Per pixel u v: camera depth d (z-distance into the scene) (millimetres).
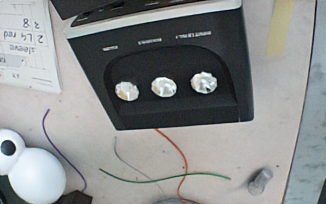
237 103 225
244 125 299
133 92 223
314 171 629
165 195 431
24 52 269
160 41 195
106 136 347
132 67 222
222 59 199
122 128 266
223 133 313
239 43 187
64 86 297
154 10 182
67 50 263
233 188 392
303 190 693
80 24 199
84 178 434
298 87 254
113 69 226
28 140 385
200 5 172
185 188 408
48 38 253
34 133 369
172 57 210
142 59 216
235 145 324
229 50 192
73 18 214
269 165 344
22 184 336
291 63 237
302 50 226
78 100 309
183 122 248
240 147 326
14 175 339
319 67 431
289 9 203
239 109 229
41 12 233
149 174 394
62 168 384
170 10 178
